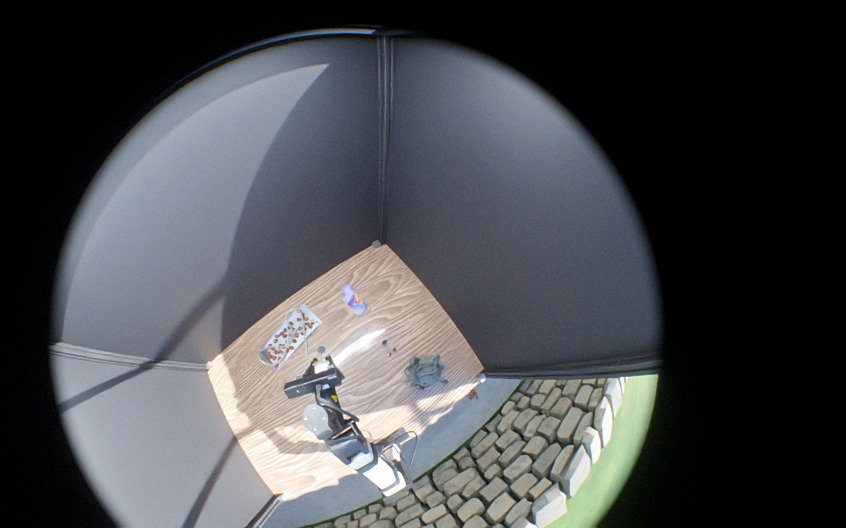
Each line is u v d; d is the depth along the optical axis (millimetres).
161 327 482
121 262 196
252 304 831
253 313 897
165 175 155
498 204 296
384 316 931
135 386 387
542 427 776
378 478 340
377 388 858
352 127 321
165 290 399
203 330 706
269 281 778
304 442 825
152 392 471
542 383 1124
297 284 942
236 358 955
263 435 845
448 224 510
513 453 822
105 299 195
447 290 775
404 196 589
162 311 441
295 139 293
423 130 281
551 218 189
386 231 908
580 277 188
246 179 326
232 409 890
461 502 786
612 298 117
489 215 345
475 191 327
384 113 278
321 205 577
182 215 276
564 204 140
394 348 866
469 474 980
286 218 542
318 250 807
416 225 665
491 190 284
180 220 282
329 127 297
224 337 877
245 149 245
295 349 913
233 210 385
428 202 512
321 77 134
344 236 821
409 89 173
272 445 830
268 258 656
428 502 972
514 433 989
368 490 1350
